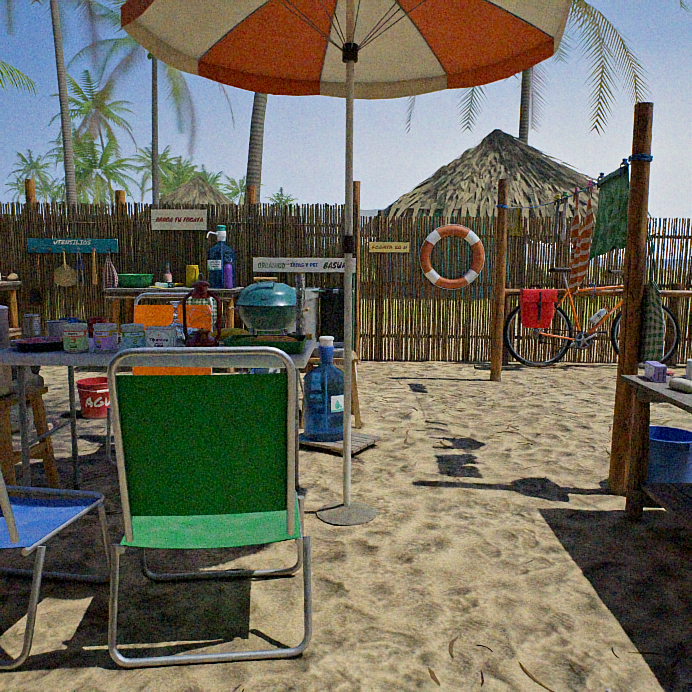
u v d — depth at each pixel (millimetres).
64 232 6396
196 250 6389
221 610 2001
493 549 2436
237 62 3037
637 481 2682
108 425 3334
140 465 1656
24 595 2080
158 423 1610
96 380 4499
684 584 2182
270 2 2721
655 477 2976
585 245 3499
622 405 2940
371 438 3735
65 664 1732
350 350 2660
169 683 1657
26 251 6427
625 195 2980
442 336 6761
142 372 3696
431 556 2370
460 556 2373
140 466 1657
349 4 2473
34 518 1951
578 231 3655
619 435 2962
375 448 3705
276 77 3195
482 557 2367
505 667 1733
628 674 1709
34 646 1813
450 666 1734
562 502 2906
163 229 6339
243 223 6341
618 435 2965
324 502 2893
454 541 2502
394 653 1789
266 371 4775
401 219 6611
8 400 2622
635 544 2488
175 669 1713
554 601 2069
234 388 1594
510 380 5772
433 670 1717
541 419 4389
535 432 4068
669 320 6619
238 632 1884
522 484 3134
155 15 2477
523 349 6767
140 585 2147
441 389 5359
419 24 2878
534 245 6609
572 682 1673
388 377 5890
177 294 3761
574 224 3687
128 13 2269
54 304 6494
